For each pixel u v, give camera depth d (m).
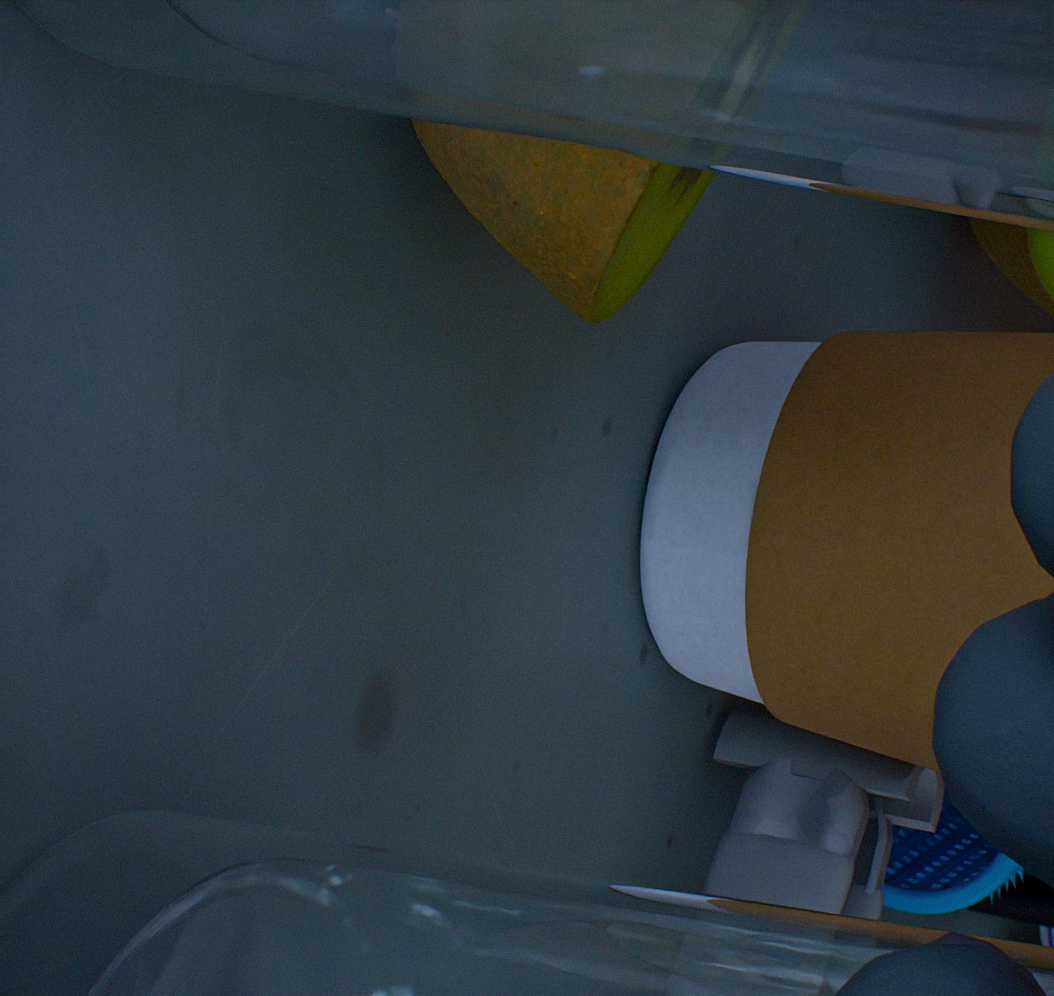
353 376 0.312
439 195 0.322
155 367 0.279
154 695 0.287
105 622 0.277
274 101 0.291
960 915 0.527
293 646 0.309
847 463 0.363
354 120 0.304
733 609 0.373
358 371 0.312
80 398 0.269
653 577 0.378
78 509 0.271
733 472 0.372
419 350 0.323
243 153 0.287
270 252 0.294
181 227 0.279
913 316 0.461
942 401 0.363
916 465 0.359
